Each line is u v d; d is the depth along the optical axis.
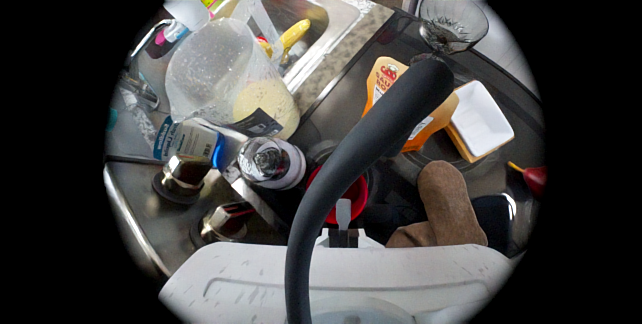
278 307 0.080
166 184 0.175
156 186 0.173
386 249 0.123
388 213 0.334
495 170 0.315
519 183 0.302
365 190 0.259
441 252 0.114
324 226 0.348
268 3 0.576
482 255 0.105
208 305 0.074
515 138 0.317
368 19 0.413
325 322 0.064
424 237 0.296
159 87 0.489
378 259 0.112
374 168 0.353
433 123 0.222
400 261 0.109
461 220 0.295
